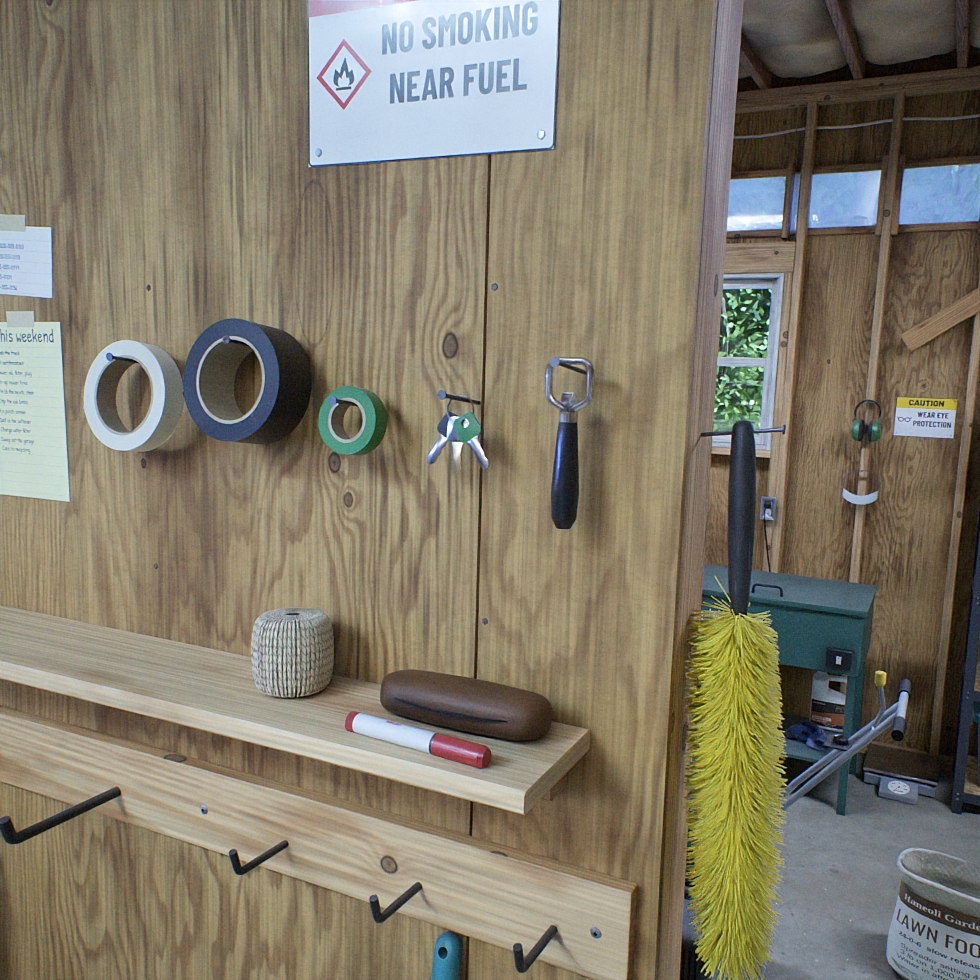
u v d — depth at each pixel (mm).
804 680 4676
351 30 837
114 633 1046
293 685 849
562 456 751
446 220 820
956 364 4211
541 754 760
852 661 3759
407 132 825
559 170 768
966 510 4263
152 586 1034
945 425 4257
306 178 880
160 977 1102
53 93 1009
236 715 822
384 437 876
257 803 977
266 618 860
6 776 1156
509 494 825
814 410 4500
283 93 879
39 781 1129
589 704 814
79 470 1063
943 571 4336
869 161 4270
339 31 843
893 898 3296
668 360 747
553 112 763
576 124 758
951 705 4391
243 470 957
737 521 782
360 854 924
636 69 731
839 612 3761
